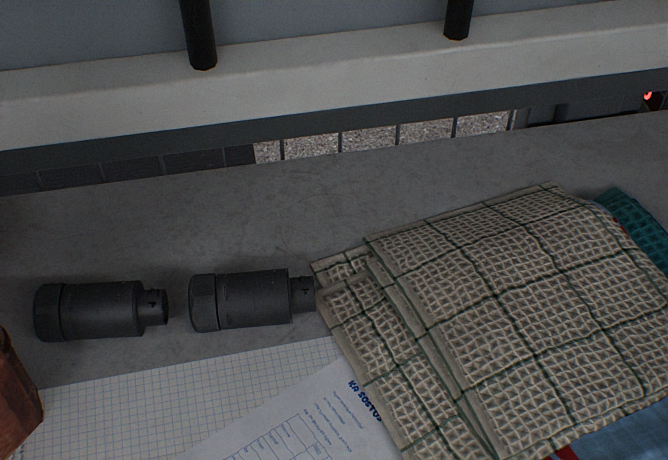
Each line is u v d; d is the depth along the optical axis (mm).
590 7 562
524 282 500
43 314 491
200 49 506
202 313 497
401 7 542
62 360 509
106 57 530
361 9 538
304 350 511
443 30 546
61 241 572
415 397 477
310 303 508
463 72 549
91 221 585
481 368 468
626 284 498
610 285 498
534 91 616
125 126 532
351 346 506
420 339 492
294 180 610
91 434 475
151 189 605
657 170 613
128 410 485
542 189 591
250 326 510
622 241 520
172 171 1832
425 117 617
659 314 483
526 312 485
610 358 464
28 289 545
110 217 587
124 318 495
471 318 488
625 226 546
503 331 478
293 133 605
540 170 614
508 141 635
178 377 500
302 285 508
